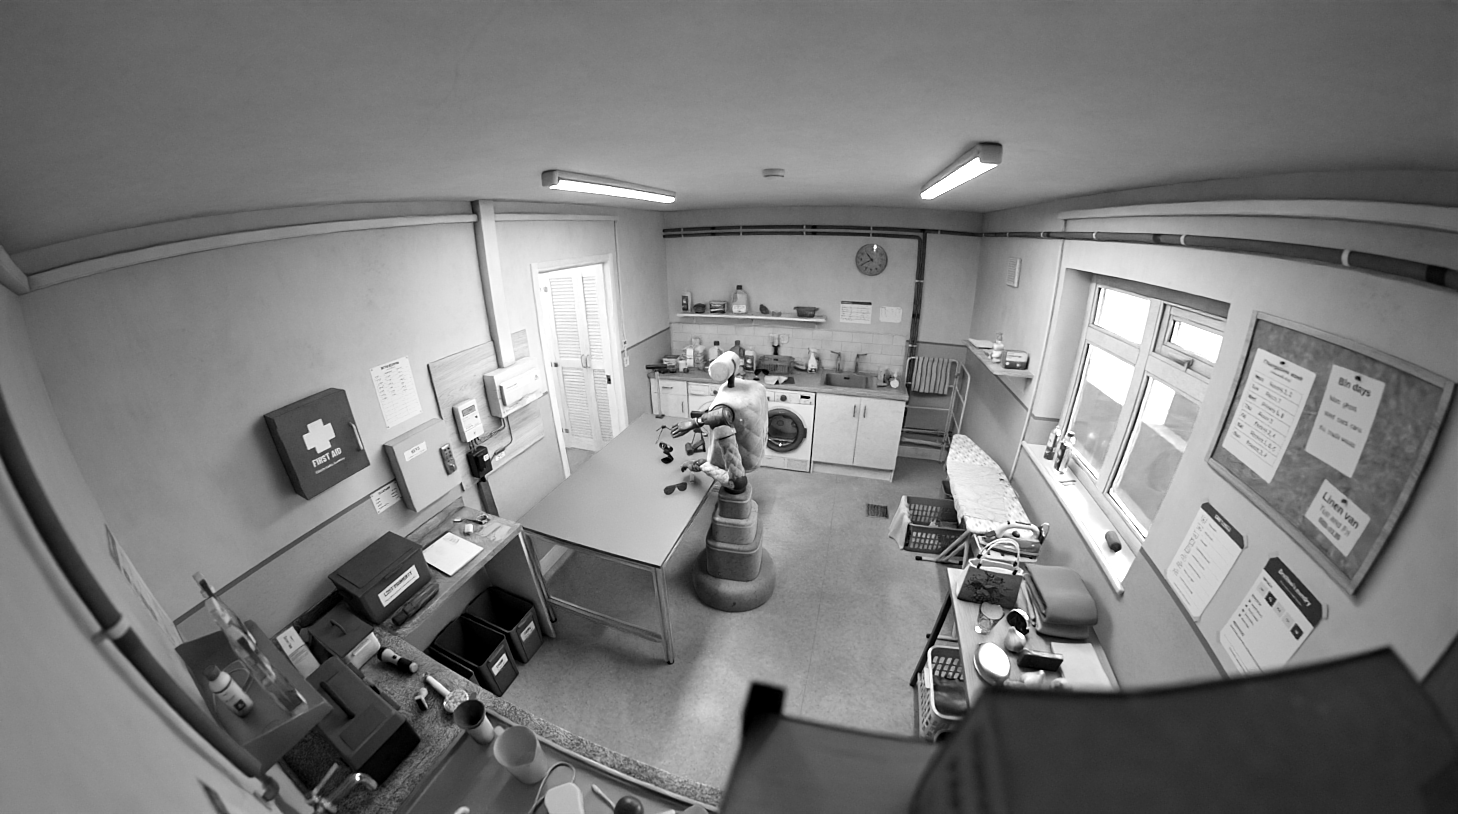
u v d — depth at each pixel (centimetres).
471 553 176.8
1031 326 223.6
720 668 215.0
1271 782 8.6
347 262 139.6
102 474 62.8
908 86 66.3
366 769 76.9
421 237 171.8
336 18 29.5
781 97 78.5
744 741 34.6
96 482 61.0
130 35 14.8
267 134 51.6
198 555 90.8
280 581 119.3
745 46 54.3
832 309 397.3
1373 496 30.4
